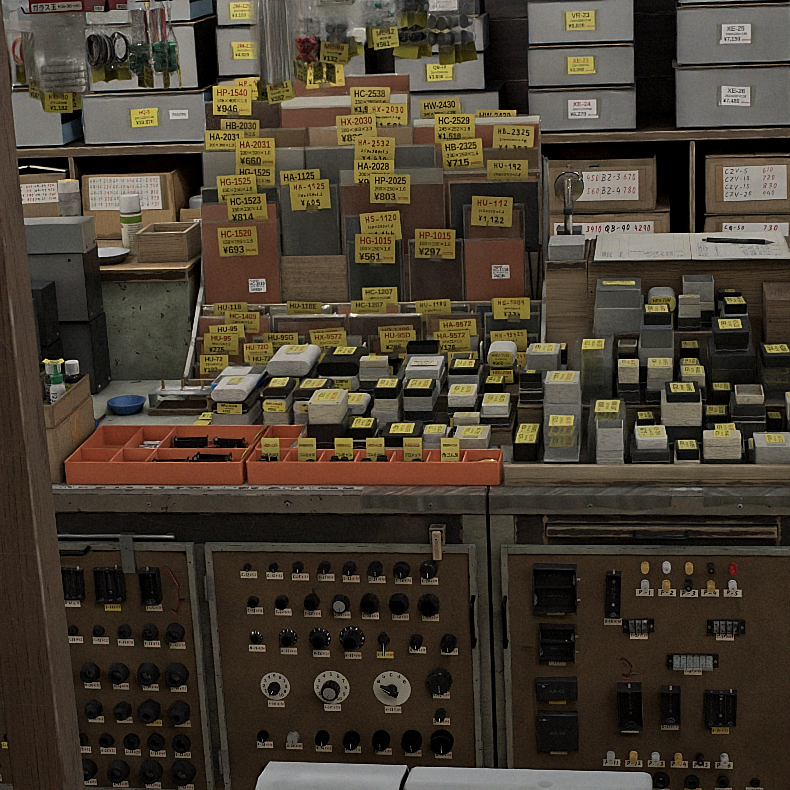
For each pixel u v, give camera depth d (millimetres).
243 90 3397
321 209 3365
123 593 2826
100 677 2890
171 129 4024
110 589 2837
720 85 3820
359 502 2743
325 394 2912
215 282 3409
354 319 3318
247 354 3301
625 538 2705
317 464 2773
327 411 2863
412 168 3342
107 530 2828
